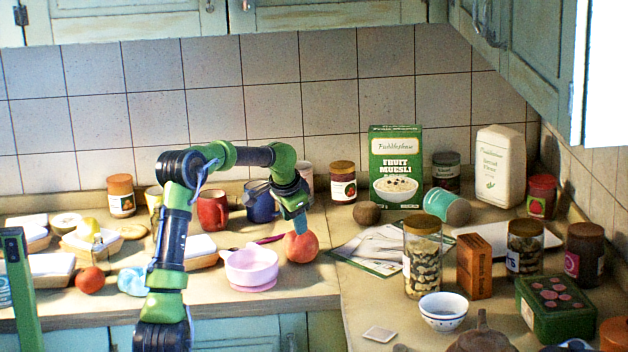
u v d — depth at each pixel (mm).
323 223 2432
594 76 1316
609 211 2123
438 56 2529
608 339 1633
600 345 1671
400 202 2481
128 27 2126
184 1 2116
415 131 2419
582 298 1870
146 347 1642
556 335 1830
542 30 1458
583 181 2286
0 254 2315
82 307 2065
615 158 2064
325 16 2150
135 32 2131
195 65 2489
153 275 1664
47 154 2543
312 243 2192
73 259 2203
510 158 2411
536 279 1952
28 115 2502
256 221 2445
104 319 2051
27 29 2110
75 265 2215
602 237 2015
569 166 2386
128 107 2515
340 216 2469
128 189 2498
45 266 2203
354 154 2608
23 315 1593
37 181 2567
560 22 1373
